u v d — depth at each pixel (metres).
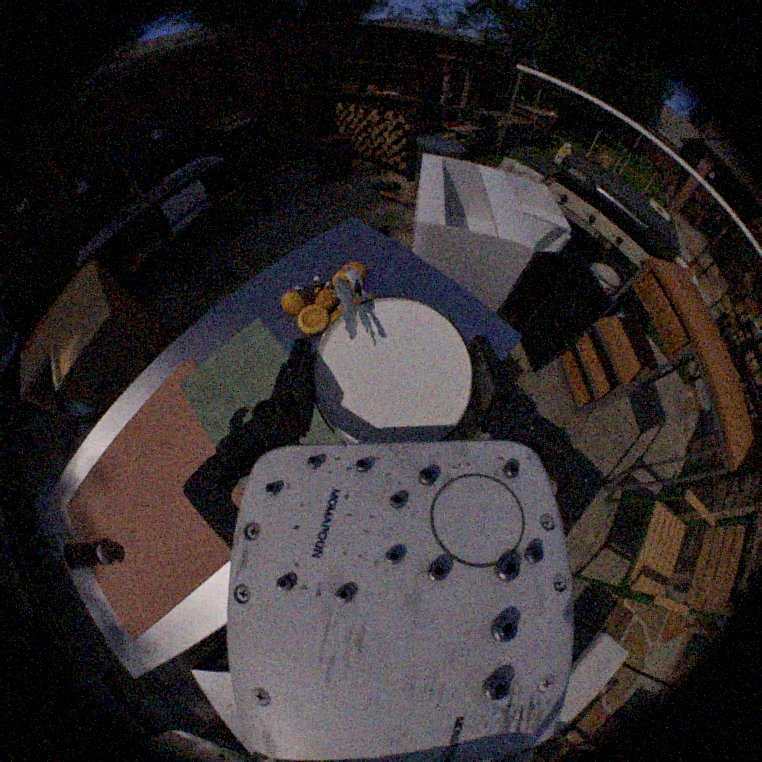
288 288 0.672
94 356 0.696
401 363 0.129
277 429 0.095
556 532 0.056
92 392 0.748
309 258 0.715
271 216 2.161
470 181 1.291
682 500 1.031
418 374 0.129
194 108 0.967
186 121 0.987
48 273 1.219
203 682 0.300
